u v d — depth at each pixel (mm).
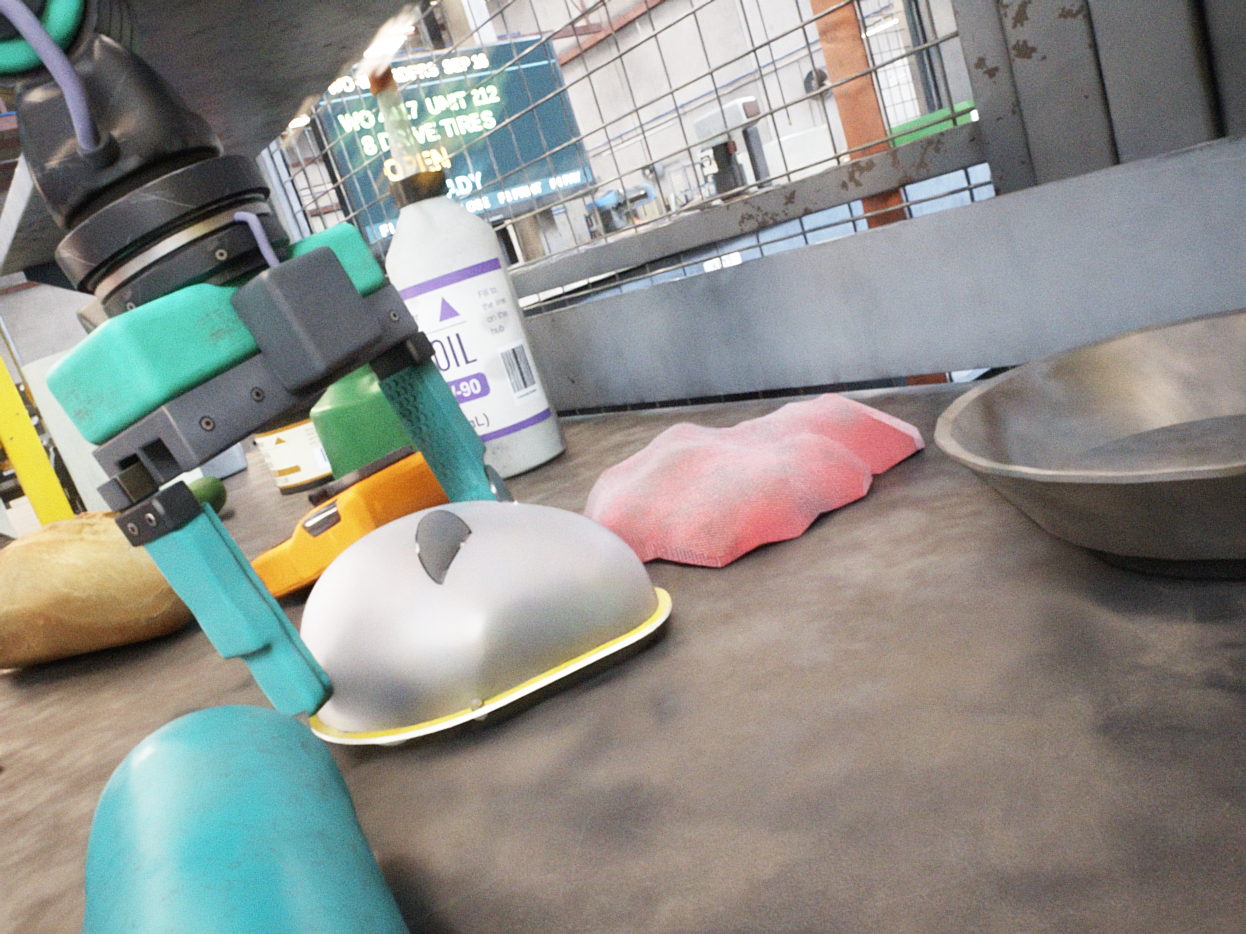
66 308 24842
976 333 507
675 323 688
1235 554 222
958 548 306
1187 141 516
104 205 279
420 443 373
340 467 752
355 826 188
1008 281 482
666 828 215
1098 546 247
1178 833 166
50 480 3144
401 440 750
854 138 740
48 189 276
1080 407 318
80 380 271
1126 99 531
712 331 661
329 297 291
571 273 1017
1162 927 149
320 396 870
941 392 494
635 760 247
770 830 202
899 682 242
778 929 175
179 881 150
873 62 667
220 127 886
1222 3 489
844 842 191
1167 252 420
